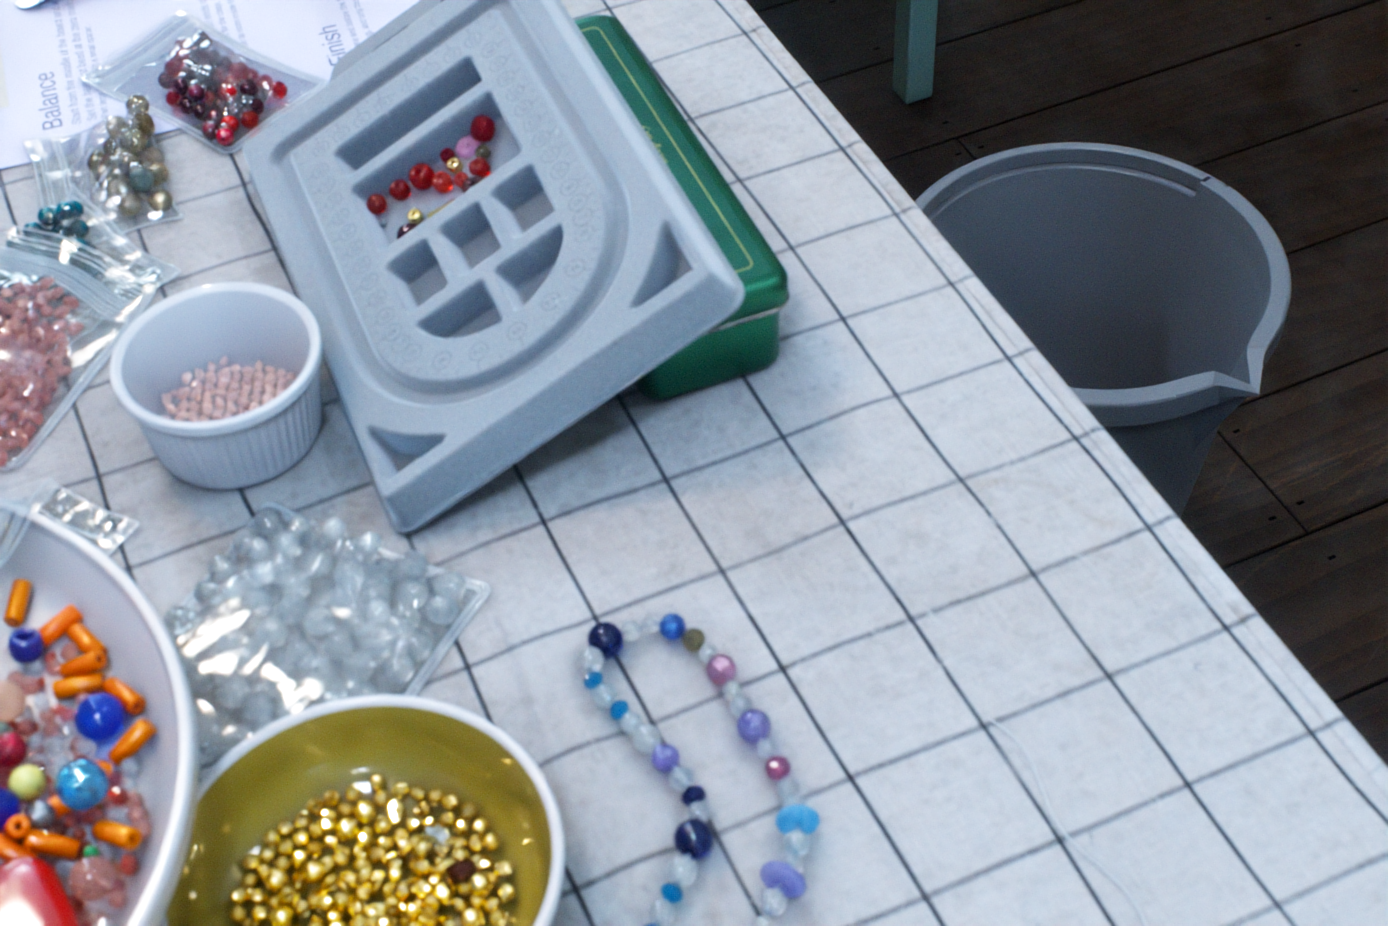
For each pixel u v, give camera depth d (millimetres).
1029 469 667
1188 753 587
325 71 837
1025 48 2085
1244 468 1667
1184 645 614
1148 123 1990
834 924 553
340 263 717
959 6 2142
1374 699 1501
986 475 666
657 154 693
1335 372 1739
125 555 657
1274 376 1740
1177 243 1512
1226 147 1959
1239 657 610
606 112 694
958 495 660
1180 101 2012
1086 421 680
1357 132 1966
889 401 692
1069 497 658
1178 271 1524
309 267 723
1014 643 617
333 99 768
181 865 507
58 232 754
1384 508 1631
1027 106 2017
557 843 530
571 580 642
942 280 734
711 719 602
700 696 608
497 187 701
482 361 659
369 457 660
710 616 629
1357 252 1846
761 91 817
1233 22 2101
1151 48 2076
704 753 594
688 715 604
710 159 718
